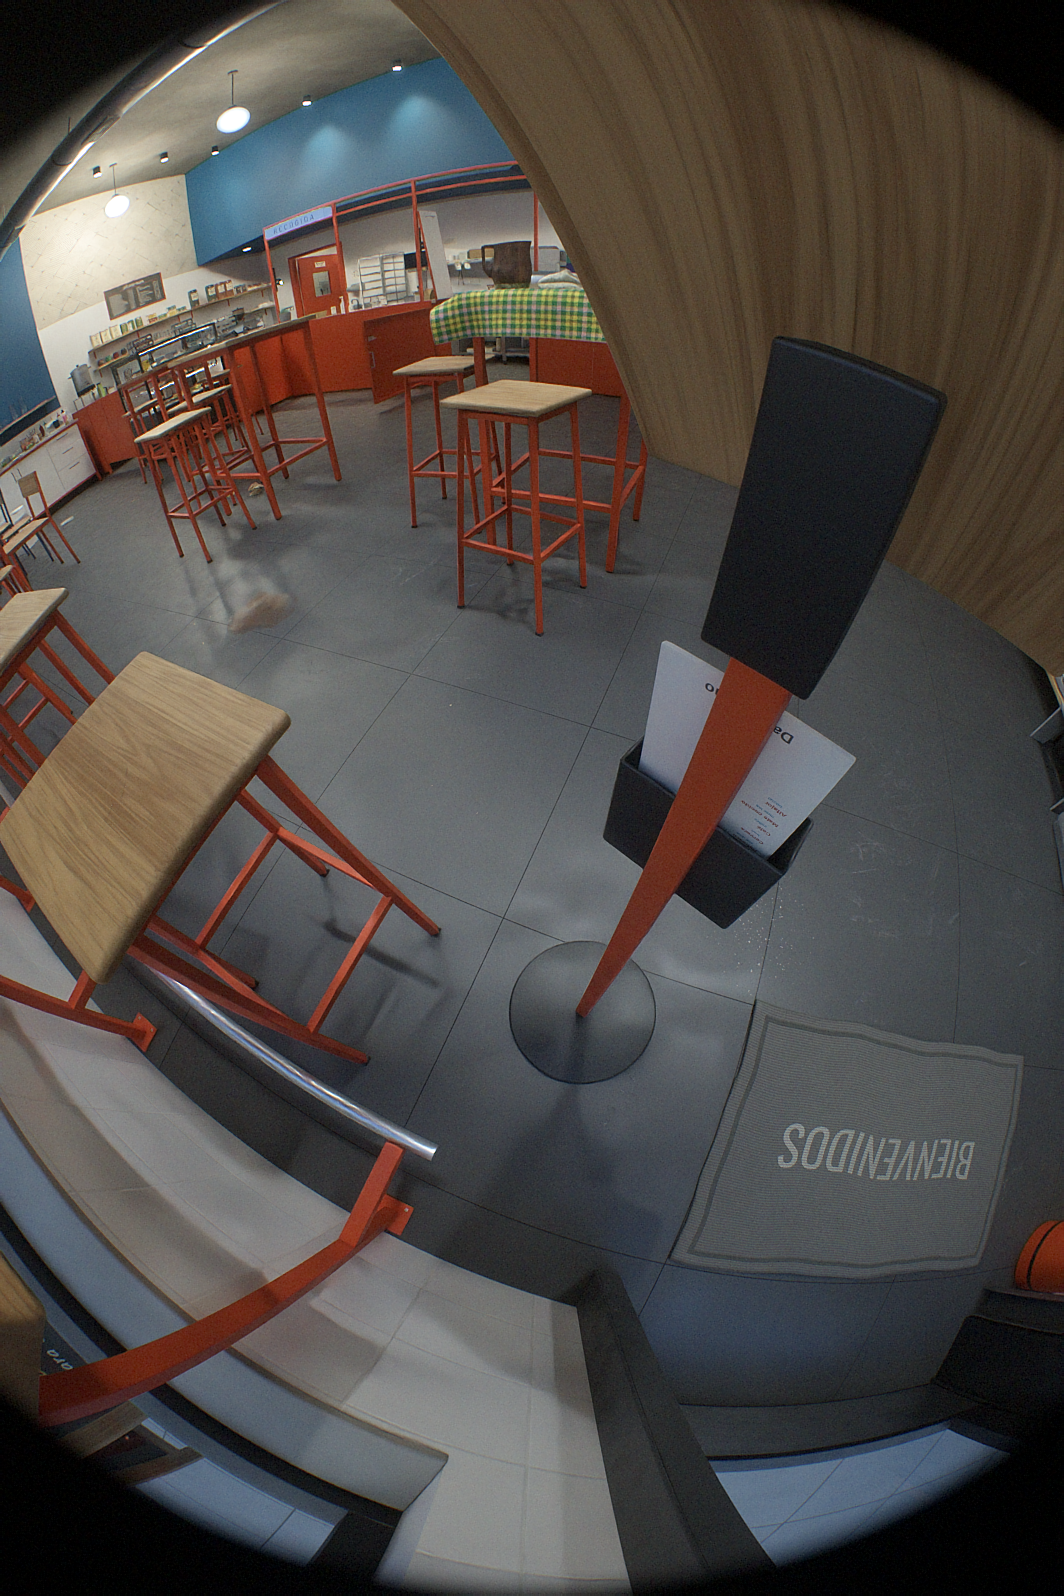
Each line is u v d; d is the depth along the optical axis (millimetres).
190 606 1830
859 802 1251
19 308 1490
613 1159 787
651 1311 581
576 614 1691
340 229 3685
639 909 371
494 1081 882
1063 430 62
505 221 3442
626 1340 381
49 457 2954
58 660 866
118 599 1953
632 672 1525
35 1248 168
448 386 3964
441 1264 633
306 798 563
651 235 95
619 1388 273
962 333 64
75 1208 234
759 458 98
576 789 1280
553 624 1658
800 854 1165
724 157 52
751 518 111
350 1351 282
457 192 2994
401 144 2013
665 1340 532
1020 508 101
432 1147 605
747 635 136
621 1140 810
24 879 326
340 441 3022
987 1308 355
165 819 371
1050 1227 418
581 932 1066
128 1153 437
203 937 759
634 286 123
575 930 1069
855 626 1719
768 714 170
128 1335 146
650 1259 655
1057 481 78
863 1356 402
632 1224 704
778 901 1096
